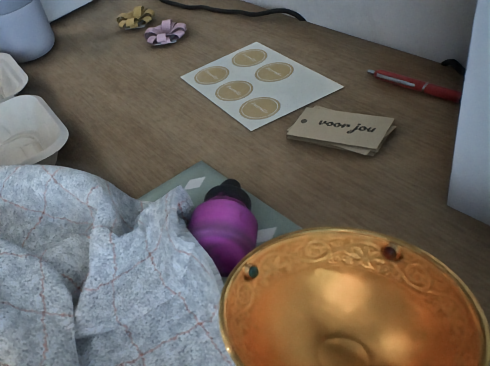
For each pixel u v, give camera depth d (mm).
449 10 489
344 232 325
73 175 432
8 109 625
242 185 465
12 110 626
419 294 304
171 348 357
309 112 504
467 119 337
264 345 316
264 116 529
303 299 337
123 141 566
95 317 367
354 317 328
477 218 376
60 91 693
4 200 476
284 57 604
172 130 557
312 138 475
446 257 362
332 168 452
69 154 575
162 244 392
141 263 403
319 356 320
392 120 465
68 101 667
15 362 329
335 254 332
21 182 467
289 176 458
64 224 469
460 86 489
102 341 376
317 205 425
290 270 338
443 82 499
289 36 640
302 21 658
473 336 266
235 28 693
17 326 341
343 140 462
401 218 395
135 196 492
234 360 280
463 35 490
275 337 324
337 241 329
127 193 499
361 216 405
